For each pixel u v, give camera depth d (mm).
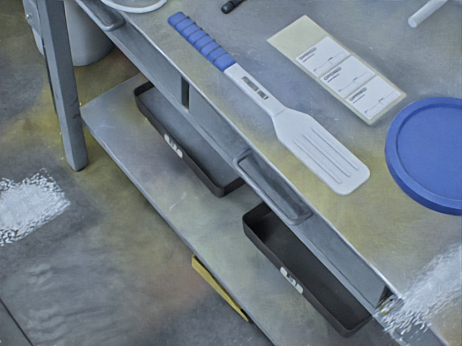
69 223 2205
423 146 1252
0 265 2127
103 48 2489
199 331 2055
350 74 1340
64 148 2247
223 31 1380
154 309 2082
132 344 2028
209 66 1337
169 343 2034
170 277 2133
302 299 1894
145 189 2037
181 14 1378
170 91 1477
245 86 1304
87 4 1585
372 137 1275
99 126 2135
